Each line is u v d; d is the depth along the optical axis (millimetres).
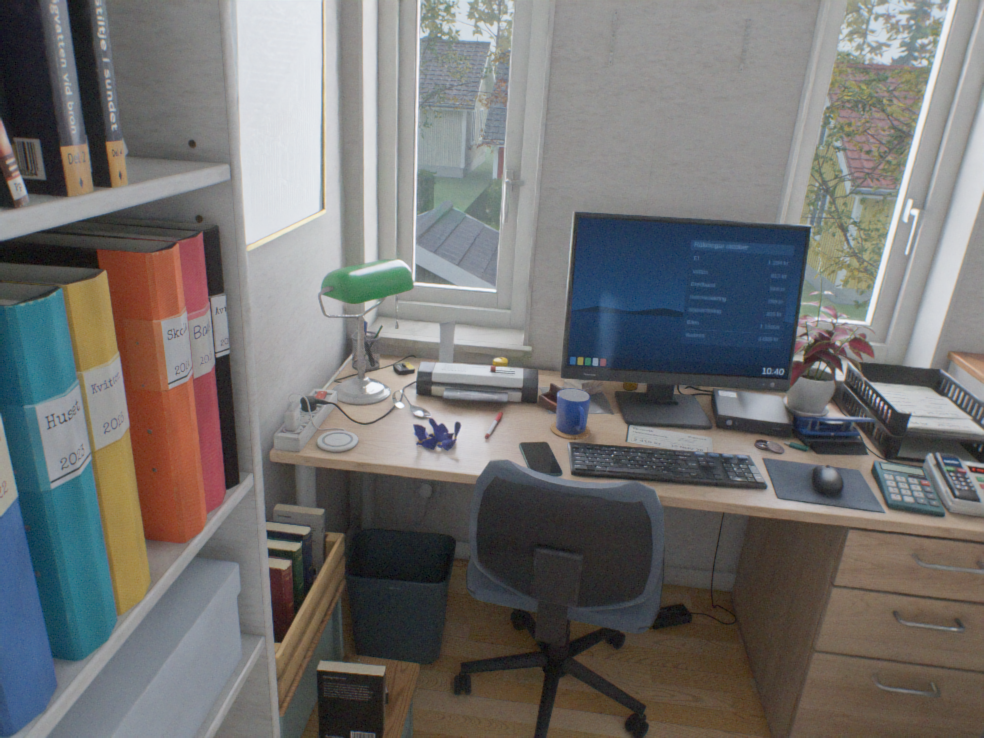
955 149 1968
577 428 1727
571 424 1741
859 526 1498
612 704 1917
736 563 2351
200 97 743
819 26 1766
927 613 1560
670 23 1806
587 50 1851
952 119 1942
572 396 1796
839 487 1547
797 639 1733
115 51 736
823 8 1752
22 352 504
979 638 1567
